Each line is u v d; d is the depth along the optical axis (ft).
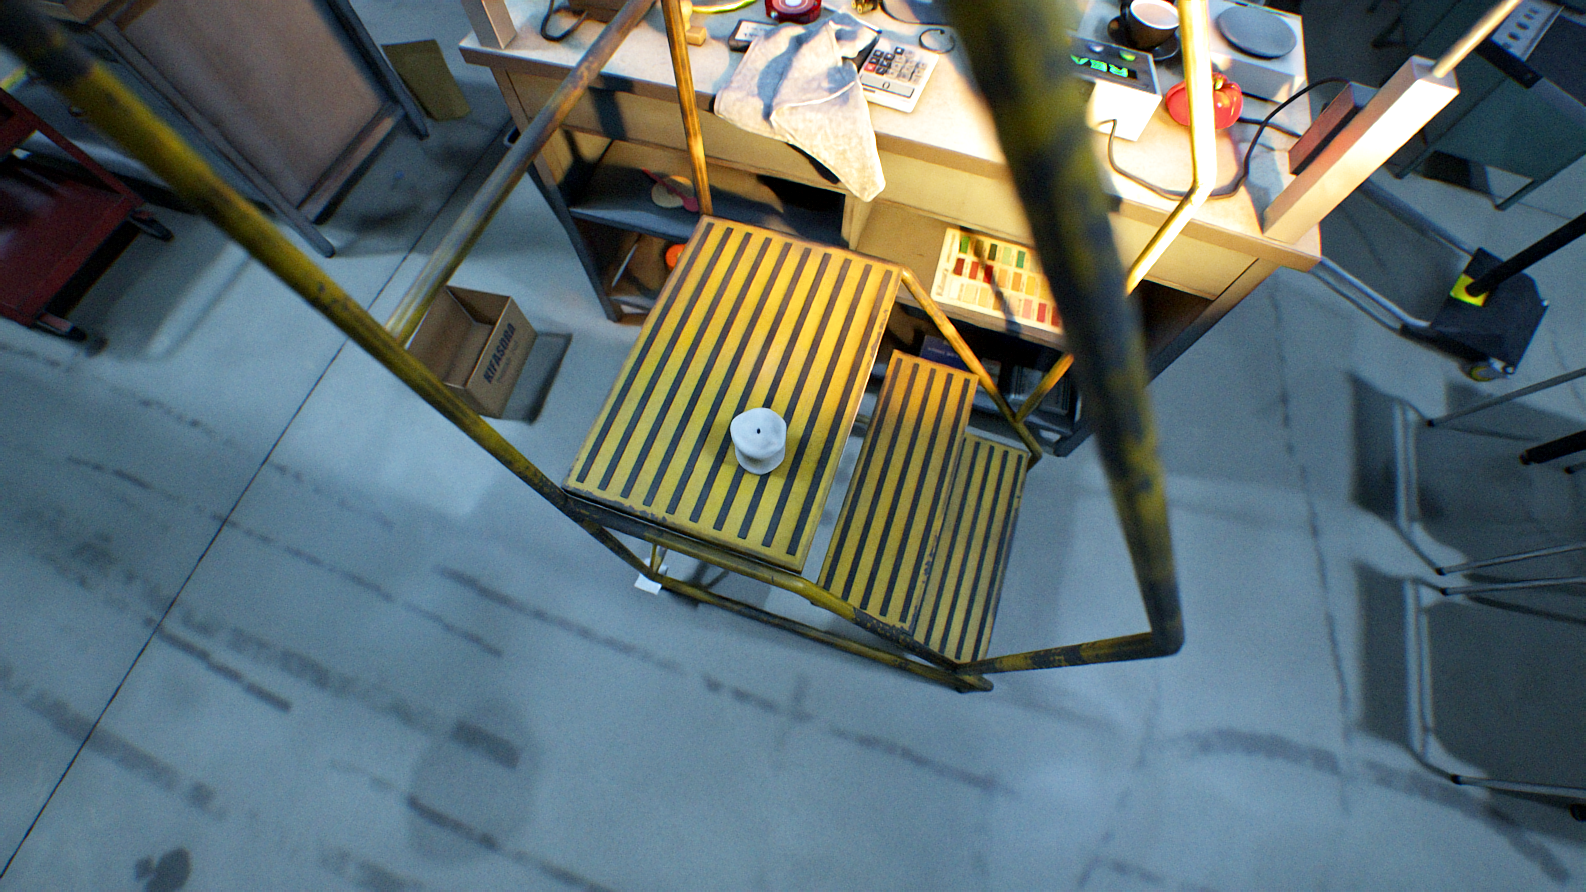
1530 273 6.453
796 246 3.304
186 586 5.019
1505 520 5.282
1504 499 5.364
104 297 6.246
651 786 4.487
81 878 4.139
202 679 4.722
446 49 7.803
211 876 4.175
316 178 6.070
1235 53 2.974
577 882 4.227
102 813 4.315
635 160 4.717
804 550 2.670
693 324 3.110
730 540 2.686
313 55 5.585
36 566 5.069
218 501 5.326
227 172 5.646
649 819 4.398
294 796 4.403
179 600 4.971
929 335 5.224
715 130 3.381
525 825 4.368
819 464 2.817
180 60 4.557
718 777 4.516
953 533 4.395
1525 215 6.814
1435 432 5.638
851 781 4.508
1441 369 5.924
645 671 4.811
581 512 2.799
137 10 4.178
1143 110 2.767
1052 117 0.393
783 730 4.649
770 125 3.061
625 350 5.935
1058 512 5.322
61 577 5.033
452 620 4.944
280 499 5.338
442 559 5.141
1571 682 4.711
